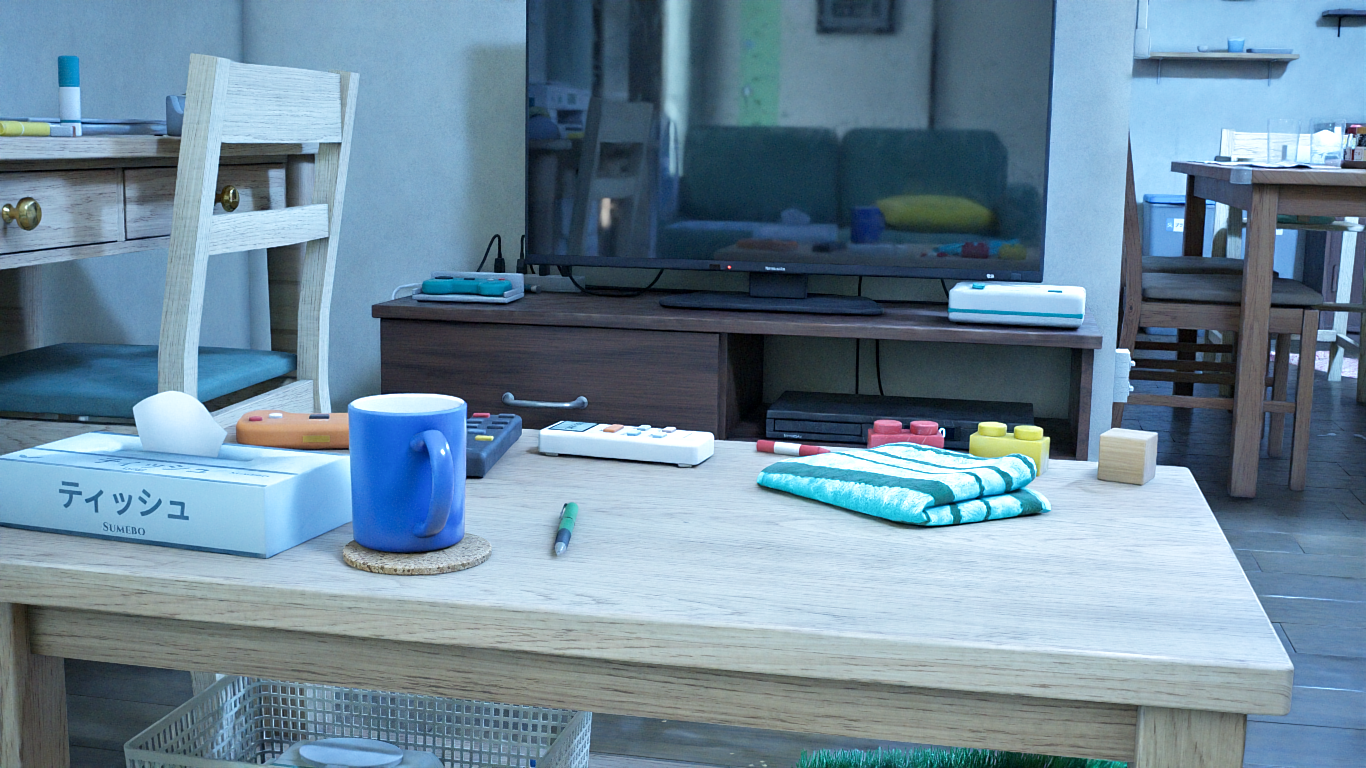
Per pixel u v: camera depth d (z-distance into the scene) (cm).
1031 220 254.0
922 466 122.0
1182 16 626.7
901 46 254.2
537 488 124.7
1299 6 616.4
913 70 254.4
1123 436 129.6
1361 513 315.0
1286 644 230.8
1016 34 250.0
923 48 253.5
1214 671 85.2
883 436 133.7
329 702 141.4
